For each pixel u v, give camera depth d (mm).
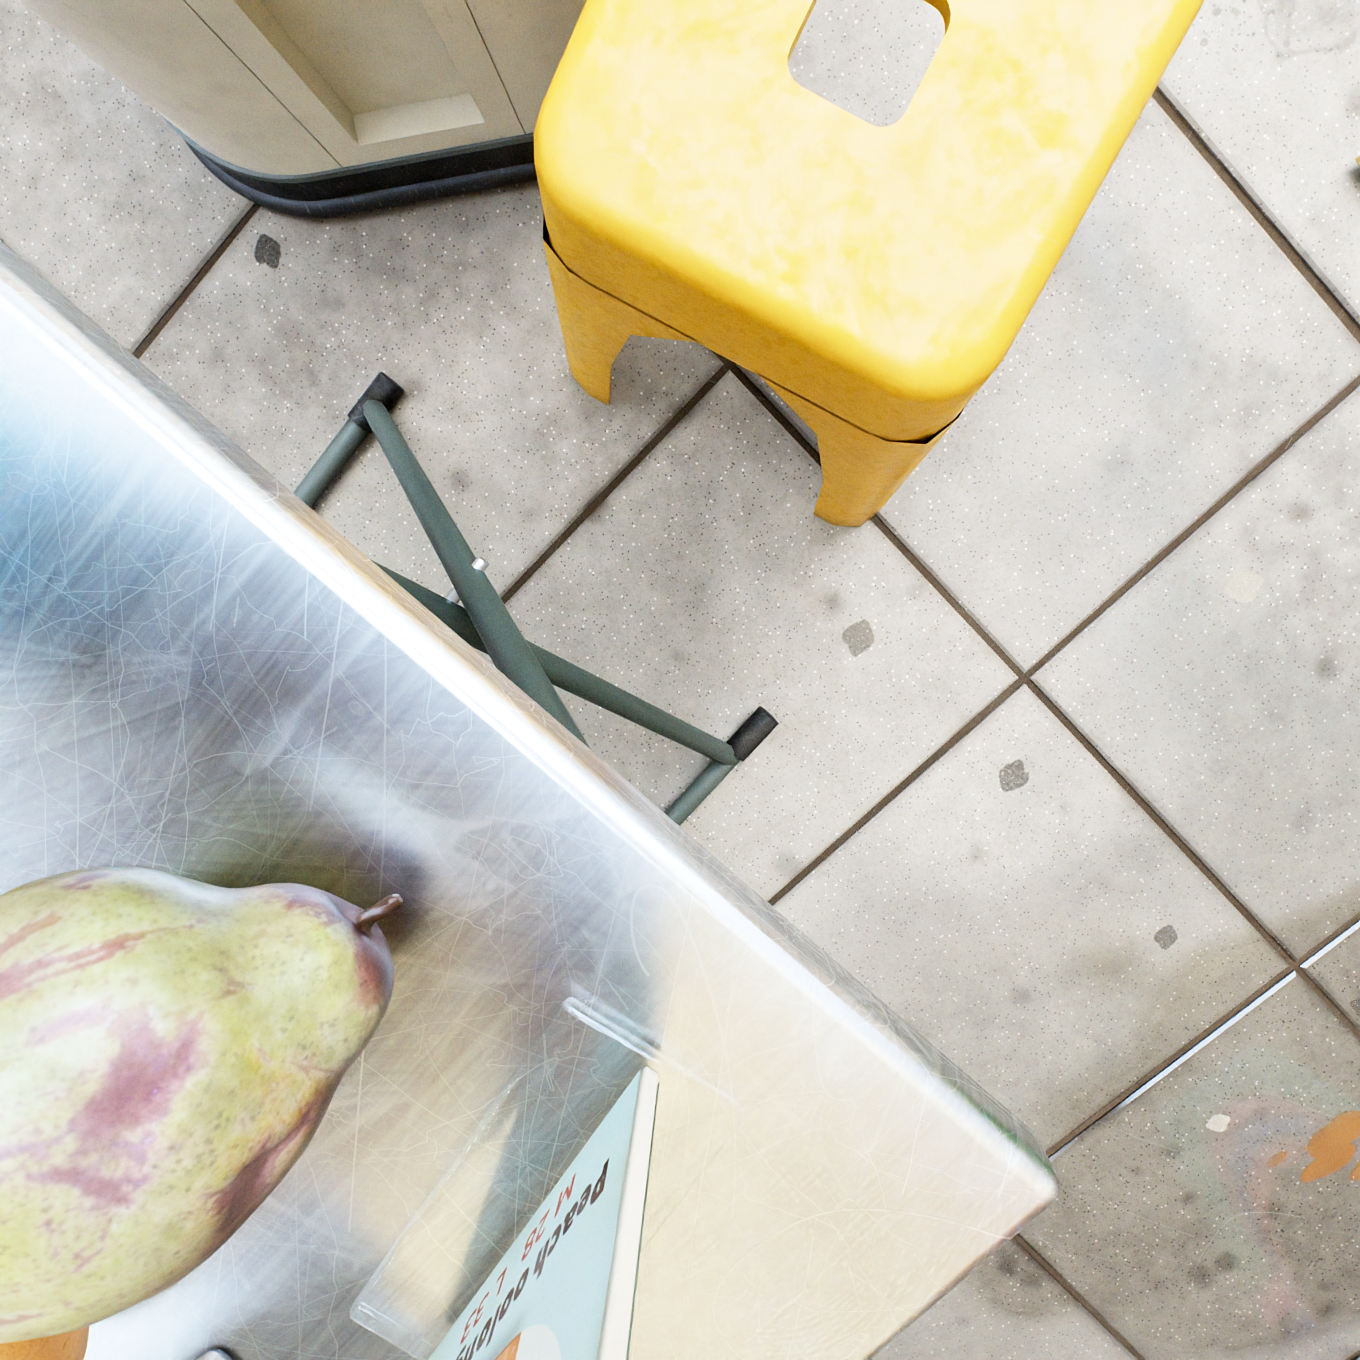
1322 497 664
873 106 634
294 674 164
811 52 630
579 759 170
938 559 690
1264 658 689
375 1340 191
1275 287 641
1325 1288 786
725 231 349
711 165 346
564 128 346
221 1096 125
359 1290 188
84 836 173
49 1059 113
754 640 709
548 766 165
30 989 117
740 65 340
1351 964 731
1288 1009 740
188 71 479
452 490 702
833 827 734
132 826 172
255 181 620
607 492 699
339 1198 185
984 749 714
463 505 704
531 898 170
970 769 718
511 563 711
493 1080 177
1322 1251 779
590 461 693
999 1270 801
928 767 725
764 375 425
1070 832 723
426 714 164
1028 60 334
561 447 692
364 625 162
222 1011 129
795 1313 183
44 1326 116
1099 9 329
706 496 690
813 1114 175
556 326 675
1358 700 690
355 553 172
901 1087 173
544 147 349
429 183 636
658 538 698
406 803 168
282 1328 191
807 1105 174
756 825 737
